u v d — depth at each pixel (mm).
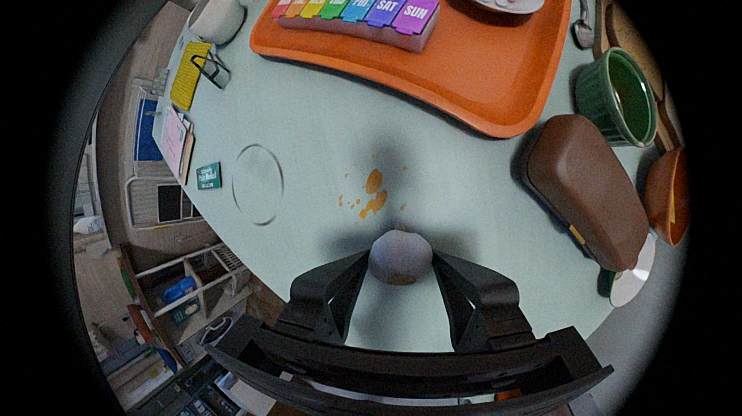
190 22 110
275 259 199
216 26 123
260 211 191
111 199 411
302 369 52
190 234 1093
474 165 122
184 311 753
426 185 135
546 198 90
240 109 176
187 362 787
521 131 89
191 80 192
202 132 208
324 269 90
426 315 156
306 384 1557
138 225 625
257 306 1448
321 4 98
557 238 107
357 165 148
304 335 54
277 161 171
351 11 94
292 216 178
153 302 696
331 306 98
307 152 159
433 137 127
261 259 207
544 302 118
